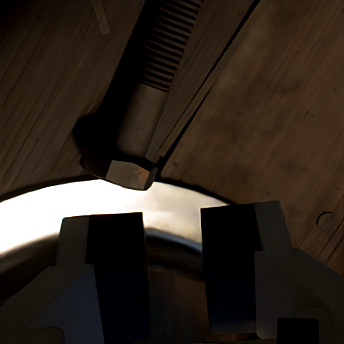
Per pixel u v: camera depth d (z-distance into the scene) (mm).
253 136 270
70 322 148
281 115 270
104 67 251
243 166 272
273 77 265
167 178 267
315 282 142
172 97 259
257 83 264
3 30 240
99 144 249
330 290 139
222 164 270
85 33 246
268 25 260
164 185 264
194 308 254
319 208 283
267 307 153
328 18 264
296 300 144
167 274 258
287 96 268
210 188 271
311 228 285
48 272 150
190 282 260
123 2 246
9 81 245
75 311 149
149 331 160
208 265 153
